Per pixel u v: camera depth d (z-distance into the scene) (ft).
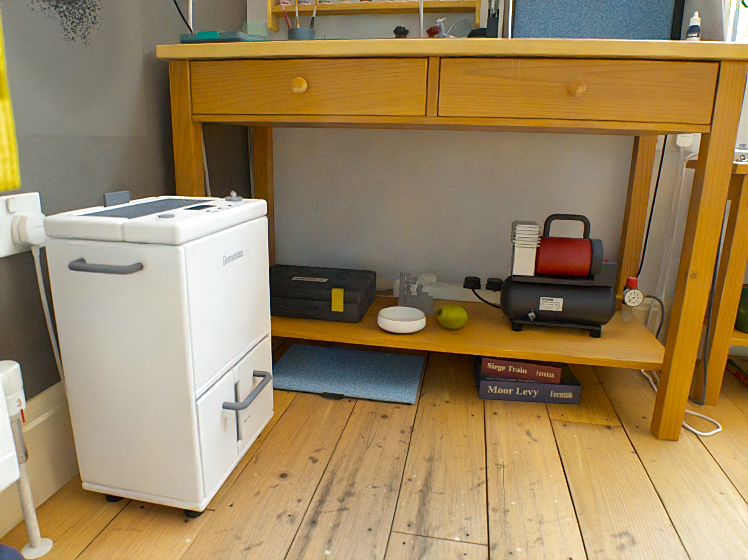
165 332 2.259
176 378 2.308
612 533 2.528
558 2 3.873
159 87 3.518
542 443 3.325
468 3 4.209
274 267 4.677
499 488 2.875
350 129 4.845
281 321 4.056
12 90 2.352
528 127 3.239
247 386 2.938
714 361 3.741
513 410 3.743
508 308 3.920
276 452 3.172
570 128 3.153
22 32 2.373
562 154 4.541
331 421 3.548
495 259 4.885
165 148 3.650
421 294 4.426
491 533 2.530
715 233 2.992
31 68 2.448
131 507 2.641
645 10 3.768
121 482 2.533
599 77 2.920
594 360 3.486
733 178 3.618
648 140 4.156
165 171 3.673
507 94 3.040
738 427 3.518
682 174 4.110
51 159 2.632
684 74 2.829
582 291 3.814
